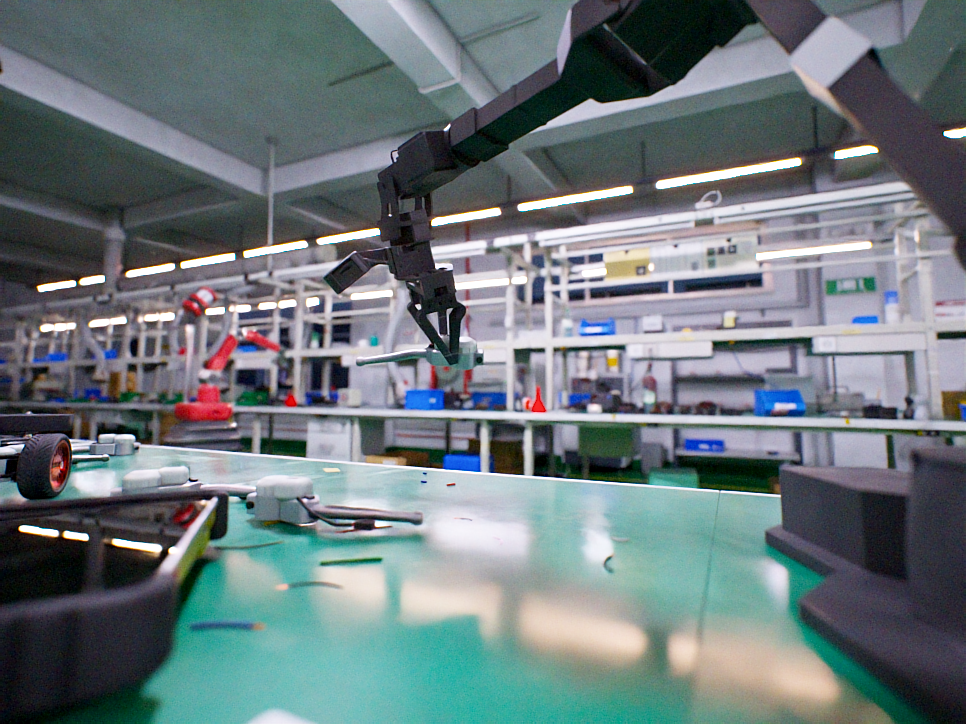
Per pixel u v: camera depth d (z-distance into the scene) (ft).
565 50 1.235
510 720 0.559
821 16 0.902
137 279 22.166
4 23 11.827
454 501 1.722
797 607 0.864
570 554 1.148
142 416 17.606
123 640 0.555
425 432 25.217
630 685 0.628
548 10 11.167
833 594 0.838
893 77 11.921
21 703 0.519
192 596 0.899
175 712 0.575
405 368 26.078
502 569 1.047
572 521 1.451
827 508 1.065
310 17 11.423
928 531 0.722
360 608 0.851
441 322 2.150
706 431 19.660
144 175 19.757
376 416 12.339
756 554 1.150
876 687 0.634
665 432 20.317
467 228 24.783
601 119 13.764
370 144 17.023
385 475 2.272
